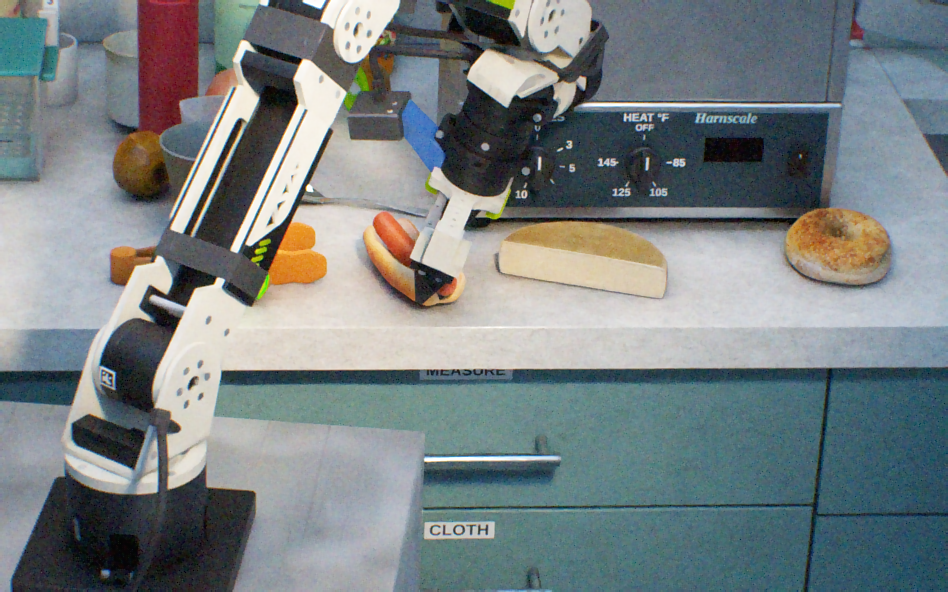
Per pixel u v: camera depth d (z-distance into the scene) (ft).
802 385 7.264
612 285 7.177
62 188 7.649
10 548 6.007
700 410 7.272
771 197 7.512
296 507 6.216
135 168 7.513
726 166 7.459
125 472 5.758
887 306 7.175
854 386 7.279
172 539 5.843
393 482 6.336
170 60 7.645
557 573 7.465
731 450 7.336
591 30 6.844
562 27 6.657
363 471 6.376
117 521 5.790
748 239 7.522
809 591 7.562
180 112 7.641
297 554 6.032
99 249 7.298
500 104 6.652
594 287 7.193
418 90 8.423
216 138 5.952
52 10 8.216
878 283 7.300
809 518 7.454
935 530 7.506
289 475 6.346
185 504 5.833
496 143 6.733
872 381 7.277
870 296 7.226
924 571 7.564
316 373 7.125
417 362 7.002
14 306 6.972
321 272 7.144
